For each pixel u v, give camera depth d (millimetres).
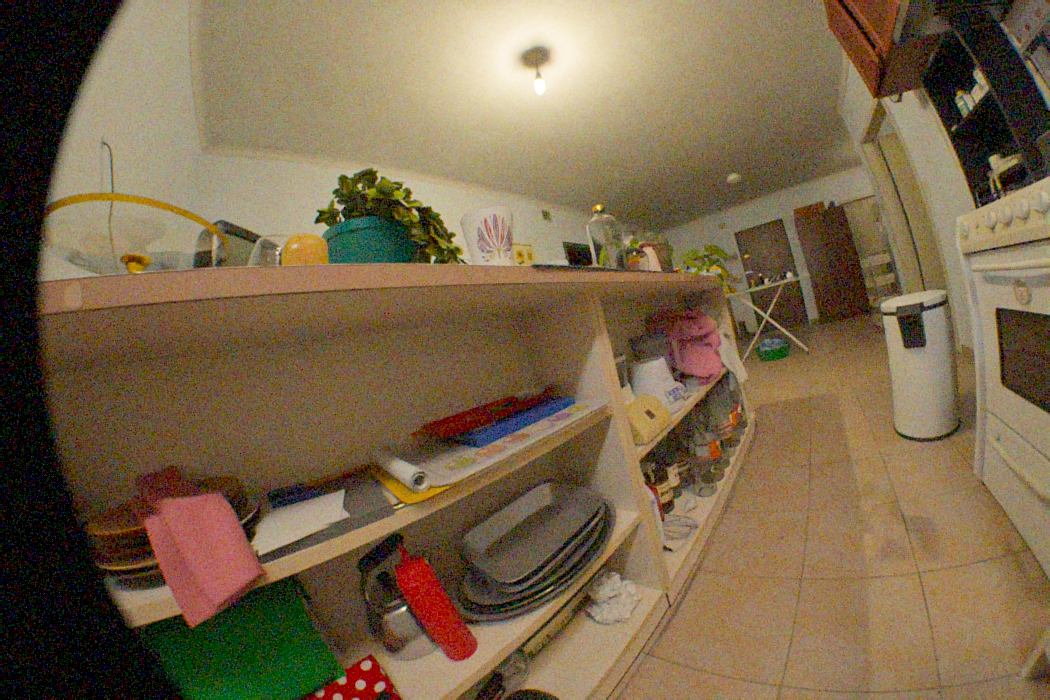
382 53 1091
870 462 926
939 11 409
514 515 527
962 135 775
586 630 482
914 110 1231
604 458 629
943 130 1030
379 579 264
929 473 697
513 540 471
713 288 1581
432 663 213
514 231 3332
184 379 156
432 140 2014
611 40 1572
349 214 352
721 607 554
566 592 379
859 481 851
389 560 333
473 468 326
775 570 623
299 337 301
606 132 2645
